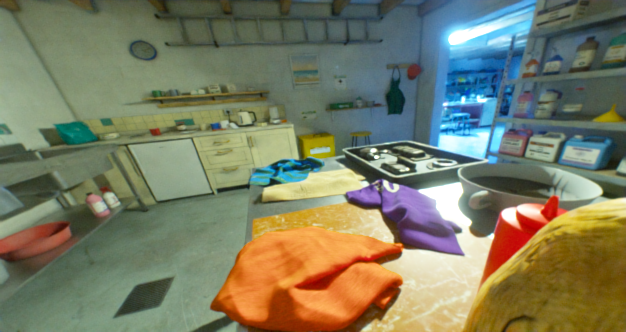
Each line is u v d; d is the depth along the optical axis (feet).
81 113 7.350
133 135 7.710
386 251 1.031
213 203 7.029
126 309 3.418
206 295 3.574
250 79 8.277
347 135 10.243
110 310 3.434
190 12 7.074
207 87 8.011
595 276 0.241
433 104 9.518
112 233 5.694
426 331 0.702
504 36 15.128
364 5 8.311
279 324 0.724
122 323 3.204
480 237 1.125
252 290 0.880
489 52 19.940
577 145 4.545
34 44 6.439
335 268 0.903
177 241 5.122
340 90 9.334
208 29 7.213
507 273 0.339
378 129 10.550
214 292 3.620
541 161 5.200
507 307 0.315
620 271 0.221
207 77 7.890
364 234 1.223
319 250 1.007
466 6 7.226
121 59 7.080
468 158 2.146
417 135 10.994
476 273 0.908
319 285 0.874
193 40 7.374
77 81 7.008
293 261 0.986
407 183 1.830
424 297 0.819
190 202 7.241
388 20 8.744
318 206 1.595
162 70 7.470
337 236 1.150
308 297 0.792
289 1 6.786
